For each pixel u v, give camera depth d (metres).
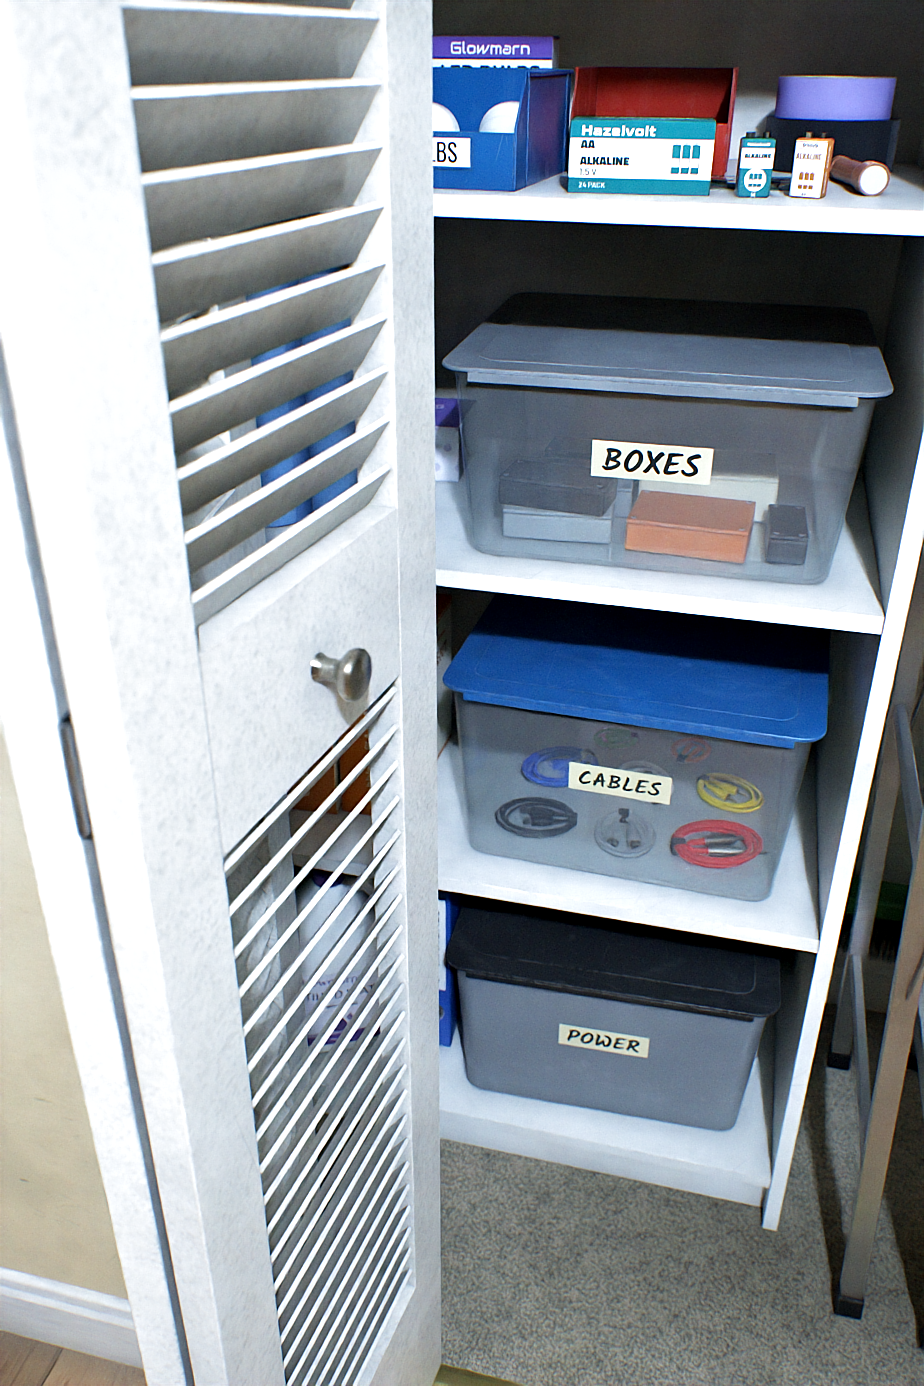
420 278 0.701
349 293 0.644
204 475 0.540
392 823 0.857
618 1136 1.459
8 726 0.522
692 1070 1.413
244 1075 0.683
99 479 0.460
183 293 0.512
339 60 0.597
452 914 1.489
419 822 0.881
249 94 0.511
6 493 0.466
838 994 1.777
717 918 1.251
